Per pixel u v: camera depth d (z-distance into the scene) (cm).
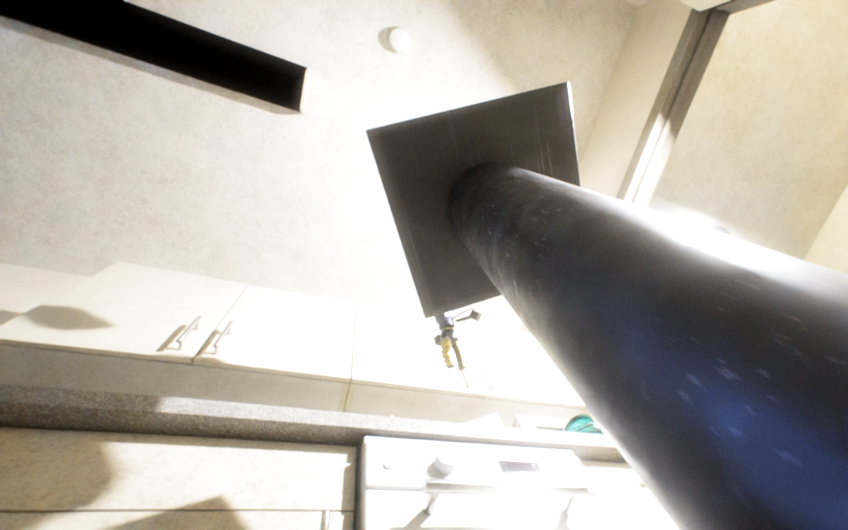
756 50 245.0
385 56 198.4
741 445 15.1
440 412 148.9
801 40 249.9
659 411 19.0
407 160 65.2
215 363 121.3
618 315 23.3
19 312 164.8
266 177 205.4
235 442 68.4
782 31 244.6
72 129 179.9
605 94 232.2
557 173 72.3
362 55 195.9
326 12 186.1
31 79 170.7
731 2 163.0
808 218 306.1
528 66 216.4
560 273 30.2
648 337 20.8
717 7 169.7
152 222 200.5
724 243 23.3
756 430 14.8
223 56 176.1
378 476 66.5
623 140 207.5
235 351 128.7
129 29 165.7
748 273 19.8
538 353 200.0
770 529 13.7
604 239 28.7
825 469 12.7
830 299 16.6
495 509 68.0
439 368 157.9
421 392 143.5
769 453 14.2
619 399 22.0
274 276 224.8
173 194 198.2
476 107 64.8
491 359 178.6
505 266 40.5
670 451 18.2
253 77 181.5
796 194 294.5
